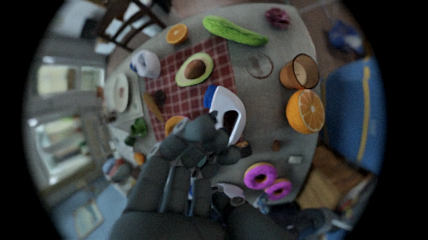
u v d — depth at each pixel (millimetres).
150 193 55
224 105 177
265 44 156
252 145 233
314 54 115
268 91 192
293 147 195
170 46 236
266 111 204
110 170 1083
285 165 212
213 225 52
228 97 172
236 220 52
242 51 187
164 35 232
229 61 203
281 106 188
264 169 204
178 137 88
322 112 106
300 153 189
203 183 107
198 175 114
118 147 493
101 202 661
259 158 234
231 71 208
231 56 198
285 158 208
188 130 79
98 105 1466
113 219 498
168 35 199
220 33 164
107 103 447
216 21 142
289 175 211
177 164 105
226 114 237
